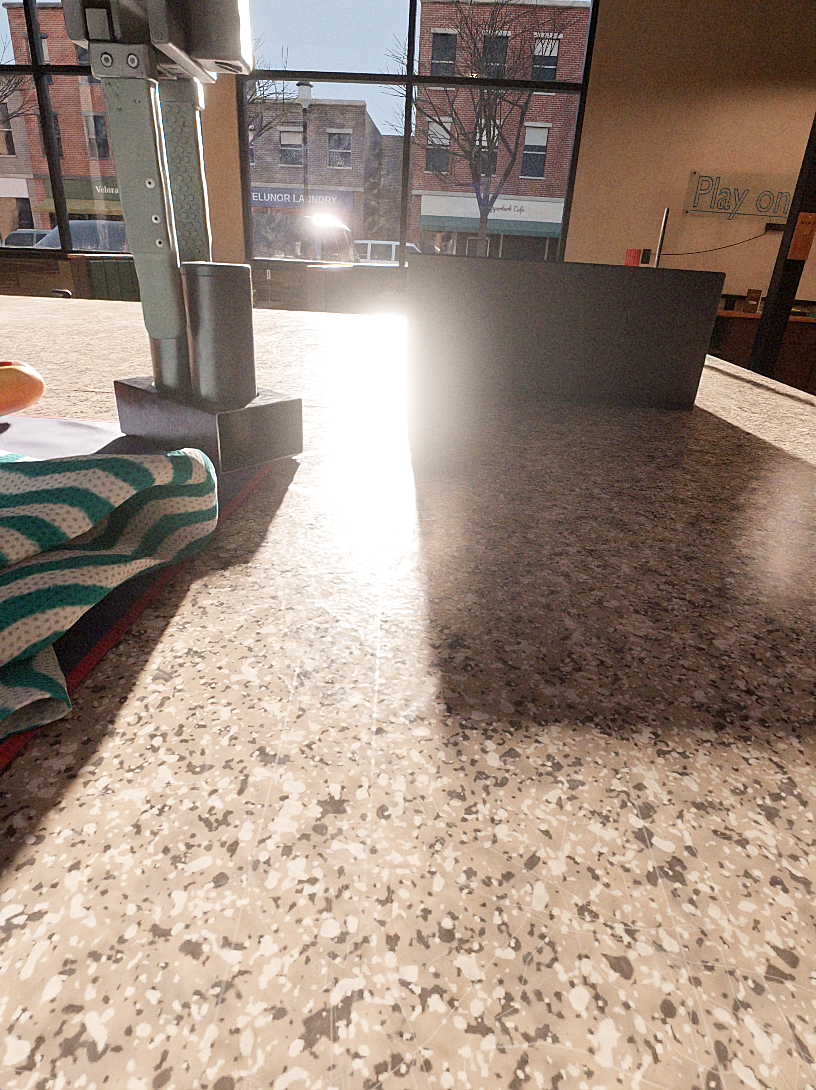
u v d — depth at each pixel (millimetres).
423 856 110
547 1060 82
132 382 320
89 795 118
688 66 4406
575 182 4791
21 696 129
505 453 346
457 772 129
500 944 96
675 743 140
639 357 468
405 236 5087
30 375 349
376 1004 87
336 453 329
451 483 294
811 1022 87
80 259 4186
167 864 105
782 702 155
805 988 92
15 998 85
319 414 405
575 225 4922
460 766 130
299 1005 86
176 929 95
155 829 112
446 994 89
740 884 108
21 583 151
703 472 334
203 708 142
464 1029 85
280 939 95
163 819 114
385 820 117
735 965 94
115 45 215
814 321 4675
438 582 204
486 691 154
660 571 220
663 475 325
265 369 547
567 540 241
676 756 136
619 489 300
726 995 90
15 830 110
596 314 457
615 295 450
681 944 97
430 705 148
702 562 229
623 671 164
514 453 347
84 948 92
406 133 4761
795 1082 80
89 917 96
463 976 91
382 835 113
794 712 152
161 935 94
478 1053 82
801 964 95
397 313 5204
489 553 226
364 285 5236
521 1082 79
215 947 93
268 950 93
